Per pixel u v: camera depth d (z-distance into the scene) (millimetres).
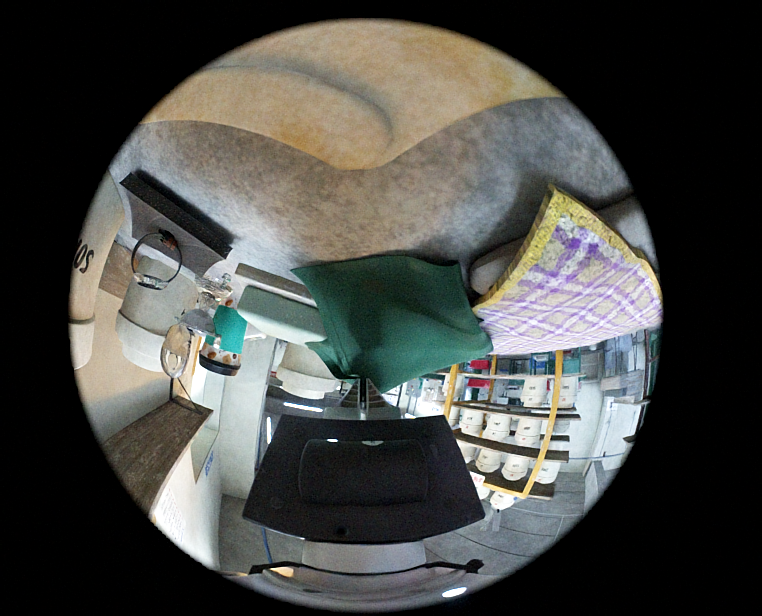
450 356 154
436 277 76
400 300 127
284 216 71
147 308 136
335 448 68
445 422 95
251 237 90
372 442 75
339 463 59
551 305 56
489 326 124
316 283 134
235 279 171
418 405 7198
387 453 65
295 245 93
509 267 51
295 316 149
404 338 158
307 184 53
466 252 69
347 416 111
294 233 83
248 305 132
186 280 206
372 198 56
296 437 85
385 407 125
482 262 62
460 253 71
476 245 63
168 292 172
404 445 70
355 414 113
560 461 316
